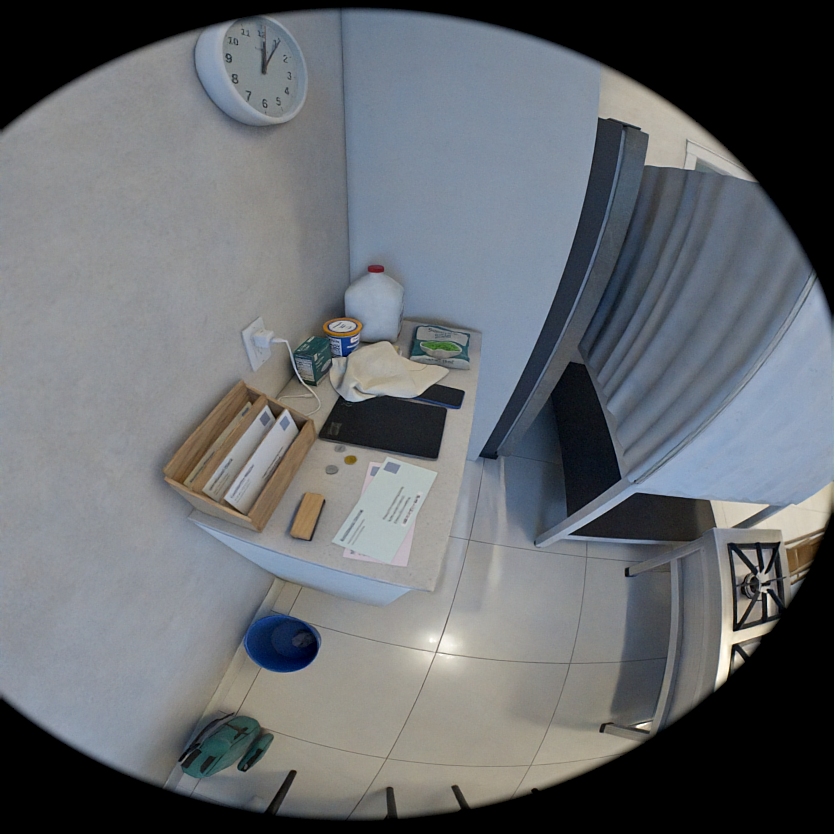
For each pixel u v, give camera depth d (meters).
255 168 0.417
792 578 0.657
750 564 0.517
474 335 0.993
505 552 1.288
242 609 0.885
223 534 0.562
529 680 0.821
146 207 0.285
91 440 0.332
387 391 0.763
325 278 0.854
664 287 0.630
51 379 0.261
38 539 0.257
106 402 0.344
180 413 0.488
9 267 0.171
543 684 0.793
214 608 0.707
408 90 0.456
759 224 0.221
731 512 1.204
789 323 0.233
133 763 0.269
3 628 0.174
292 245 0.637
